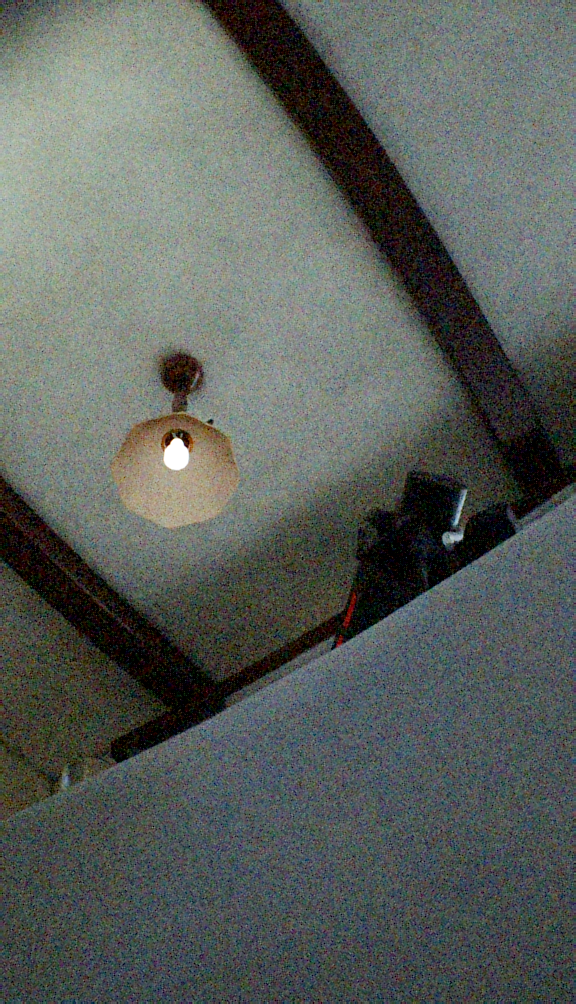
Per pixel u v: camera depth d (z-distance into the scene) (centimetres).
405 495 69.9
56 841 22.7
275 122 187.5
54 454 230.7
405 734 18.1
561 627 17.4
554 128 194.9
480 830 14.5
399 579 58.0
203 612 270.5
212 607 269.8
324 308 218.1
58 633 268.0
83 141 182.6
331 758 19.1
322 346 224.2
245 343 220.6
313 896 15.8
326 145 180.0
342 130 178.2
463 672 18.4
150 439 177.6
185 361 218.4
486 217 208.4
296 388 230.2
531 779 14.6
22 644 269.0
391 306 220.2
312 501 251.9
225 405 230.1
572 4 173.1
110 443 231.5
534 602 18.7
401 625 21.3
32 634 267.0
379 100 187.1
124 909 18.6
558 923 11.6
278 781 19.6
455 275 202.9
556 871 12.5
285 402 232.2
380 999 12.5
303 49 165.3
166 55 173.1
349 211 203.6
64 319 208.8
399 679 19.7
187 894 18.0
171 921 17.4
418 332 225.5
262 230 203.6
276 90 170.8
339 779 18.3
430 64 182.3
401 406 237.9
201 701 256.9
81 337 212.4
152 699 291.0
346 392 233.0
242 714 22.8
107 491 240.1
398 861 15.2
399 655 20.4
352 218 204.8
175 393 223.3
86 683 282.8
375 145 181.3
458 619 20.0
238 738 21.9
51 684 281.3
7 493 229.5
